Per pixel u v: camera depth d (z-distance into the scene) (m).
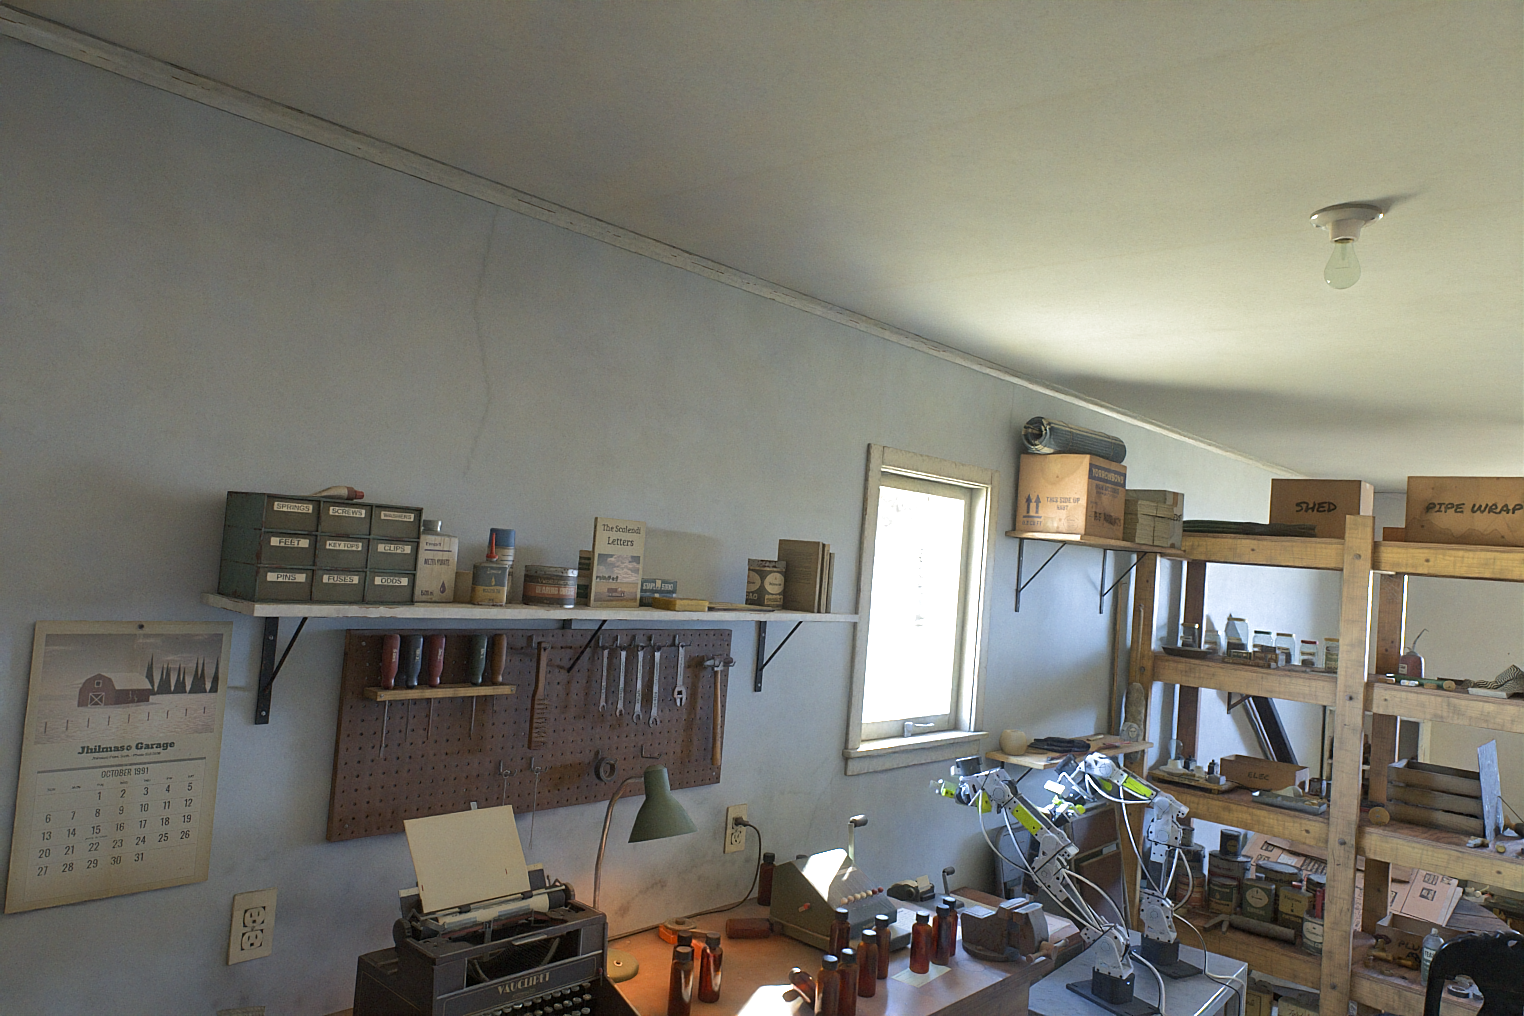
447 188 2.050
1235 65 1.393
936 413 3.325
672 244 2.433
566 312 2.266
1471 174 1.683
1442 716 3.679
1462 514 3.848
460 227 2.073
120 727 1.651
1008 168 1.812
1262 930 4.069
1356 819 3.797
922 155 1.785
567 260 2.264
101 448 1.628
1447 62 1.342
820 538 2.920
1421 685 3.867
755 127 1.723
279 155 1.813
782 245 2.371
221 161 1.744
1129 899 4.320
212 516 1.750
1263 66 1.390
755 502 2.721
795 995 2.162
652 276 2.442
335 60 1.597
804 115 1.661
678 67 1.529
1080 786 3.191
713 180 1.987
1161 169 1.763
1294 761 5.696
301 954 1.882
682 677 2.479
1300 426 4.334
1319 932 3.921
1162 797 3.072
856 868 2.584
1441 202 1.809
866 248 2.343
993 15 1.316
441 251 2.044
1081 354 3.275
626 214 2.237
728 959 2.323
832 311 2.907
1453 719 3.657
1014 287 2.566
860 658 3.044
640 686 2.382
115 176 1.632
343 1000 1.942
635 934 2.427
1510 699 3.564
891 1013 2.112
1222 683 4.184
